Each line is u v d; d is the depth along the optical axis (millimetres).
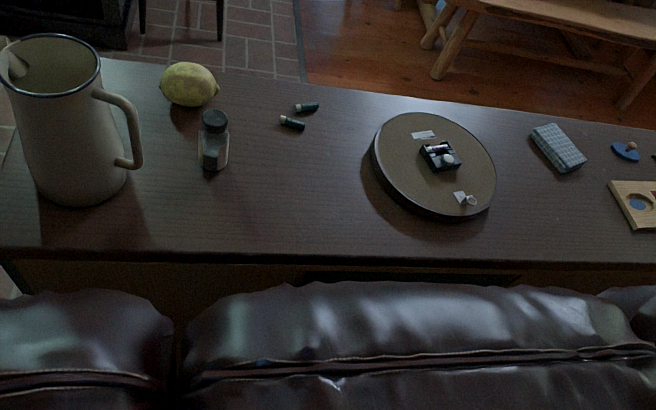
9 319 321
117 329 351
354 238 739
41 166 573
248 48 2097
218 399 313
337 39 2312
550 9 2114
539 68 2675
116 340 339
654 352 438
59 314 339
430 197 797
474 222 826
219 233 681
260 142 800
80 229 629
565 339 415
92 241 624
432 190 807
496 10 2015
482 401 351
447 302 413
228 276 728
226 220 696
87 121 544
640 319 498
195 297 782
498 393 356
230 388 319
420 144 866
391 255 740
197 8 2163
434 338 378
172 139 754
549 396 366
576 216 907
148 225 659
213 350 342
